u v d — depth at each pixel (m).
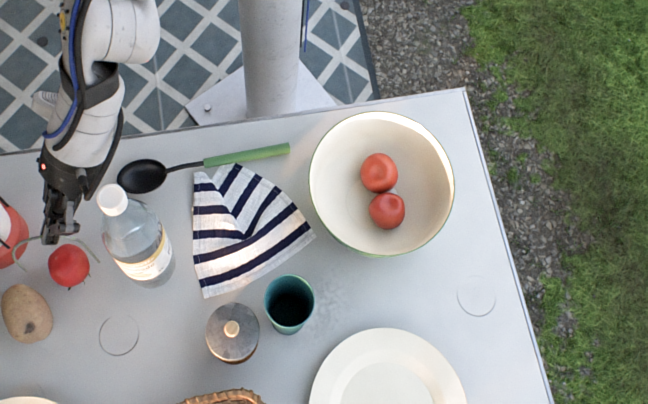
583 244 1.898
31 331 1.006
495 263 1.132
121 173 1.127
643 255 1.919
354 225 1.132
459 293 1.111
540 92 2.082
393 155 1.163
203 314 1.073
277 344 1.064
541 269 1.886
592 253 1.911
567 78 2.104
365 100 2.033
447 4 2.173
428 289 1.110
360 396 1.041
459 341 1.084
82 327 1.056
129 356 1.045
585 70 2.107
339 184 1.149
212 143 1.176
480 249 1.139
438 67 2.091
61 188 0.829
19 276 1.077
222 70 2.038
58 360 1.037
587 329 1.836
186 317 1.070
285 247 1.118
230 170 1.160
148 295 1.079
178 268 1.096
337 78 2.053
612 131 2.049
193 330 1.064
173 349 1.052
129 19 0.713
